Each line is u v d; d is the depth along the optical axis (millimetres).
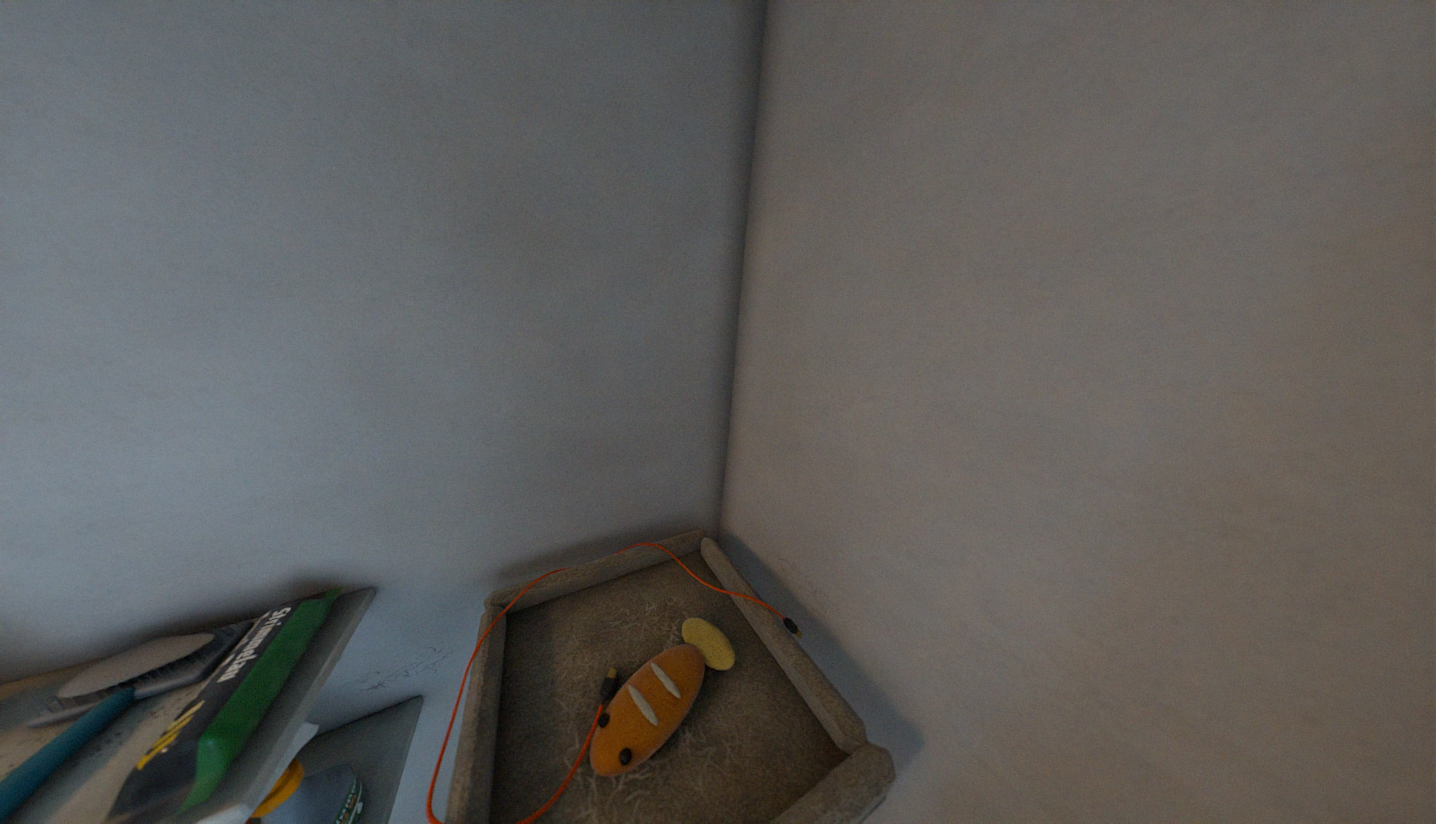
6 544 254
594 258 370
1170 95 149
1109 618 186
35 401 238
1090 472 186
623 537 530
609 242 371
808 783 265
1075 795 209
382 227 286
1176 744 170
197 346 263
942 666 275
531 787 261
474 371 356
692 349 467
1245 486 144
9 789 205
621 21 310
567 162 329
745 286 459
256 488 309
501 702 318
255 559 327
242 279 261
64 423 247
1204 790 164
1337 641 131
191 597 315
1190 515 158
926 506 271
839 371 333
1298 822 143
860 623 349
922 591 283
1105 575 185
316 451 319
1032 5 183
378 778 377
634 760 263
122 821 192
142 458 270
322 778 315
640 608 425
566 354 392
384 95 262
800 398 388
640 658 362
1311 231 126
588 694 326
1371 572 124
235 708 235
